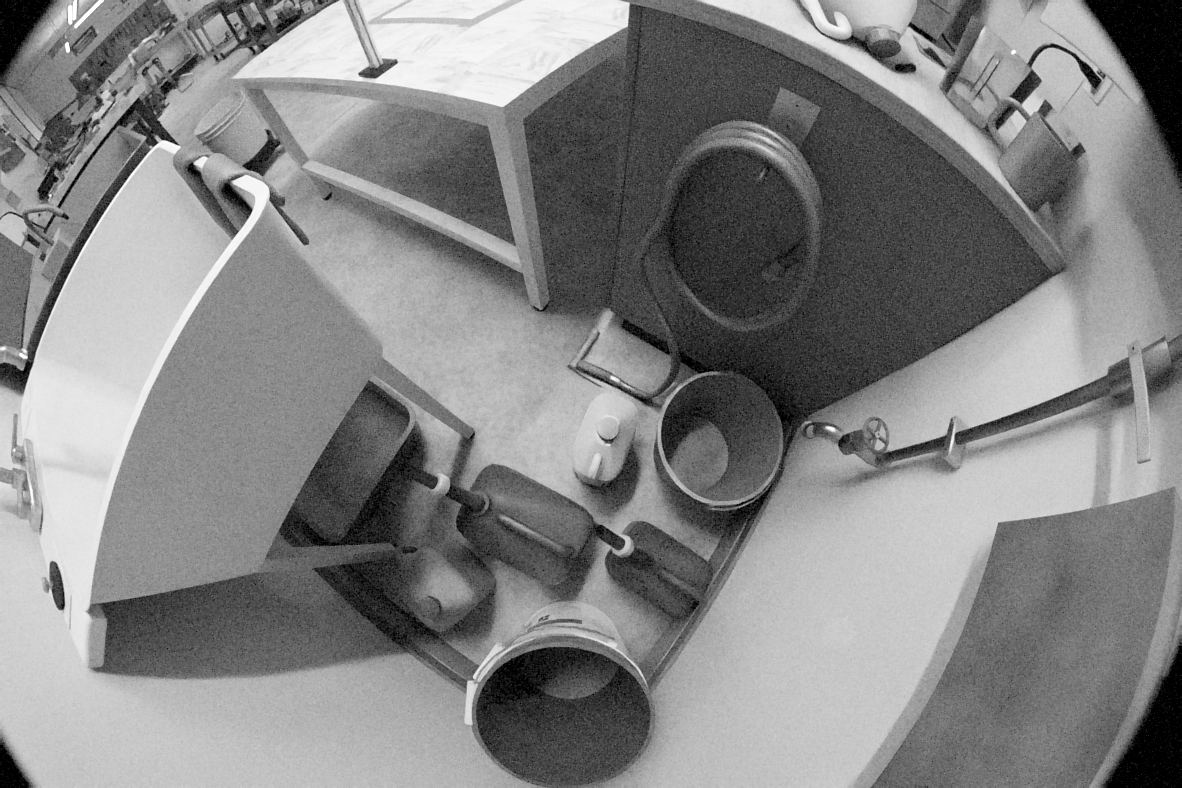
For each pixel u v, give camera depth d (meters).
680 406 0.970
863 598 0.377
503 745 0.560
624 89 0.435
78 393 0.362
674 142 0.476
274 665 0.459
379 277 1.215
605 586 0.964
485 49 0.529
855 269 0.465
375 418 1.091
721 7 0.255
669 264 0.661
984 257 0.284
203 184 0.321
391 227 1.269
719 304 0.756
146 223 0.407
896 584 0.334
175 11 1.588
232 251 0.237
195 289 0.589
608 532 0.678
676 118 0.436
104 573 0.189
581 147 1.334
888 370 0.576
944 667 0.198
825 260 0.492
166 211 0.437
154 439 0.235
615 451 0.792
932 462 0.375
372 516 1.024
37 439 0.209
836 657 0.354
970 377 0.352
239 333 0.292
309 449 0.492
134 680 0.203
